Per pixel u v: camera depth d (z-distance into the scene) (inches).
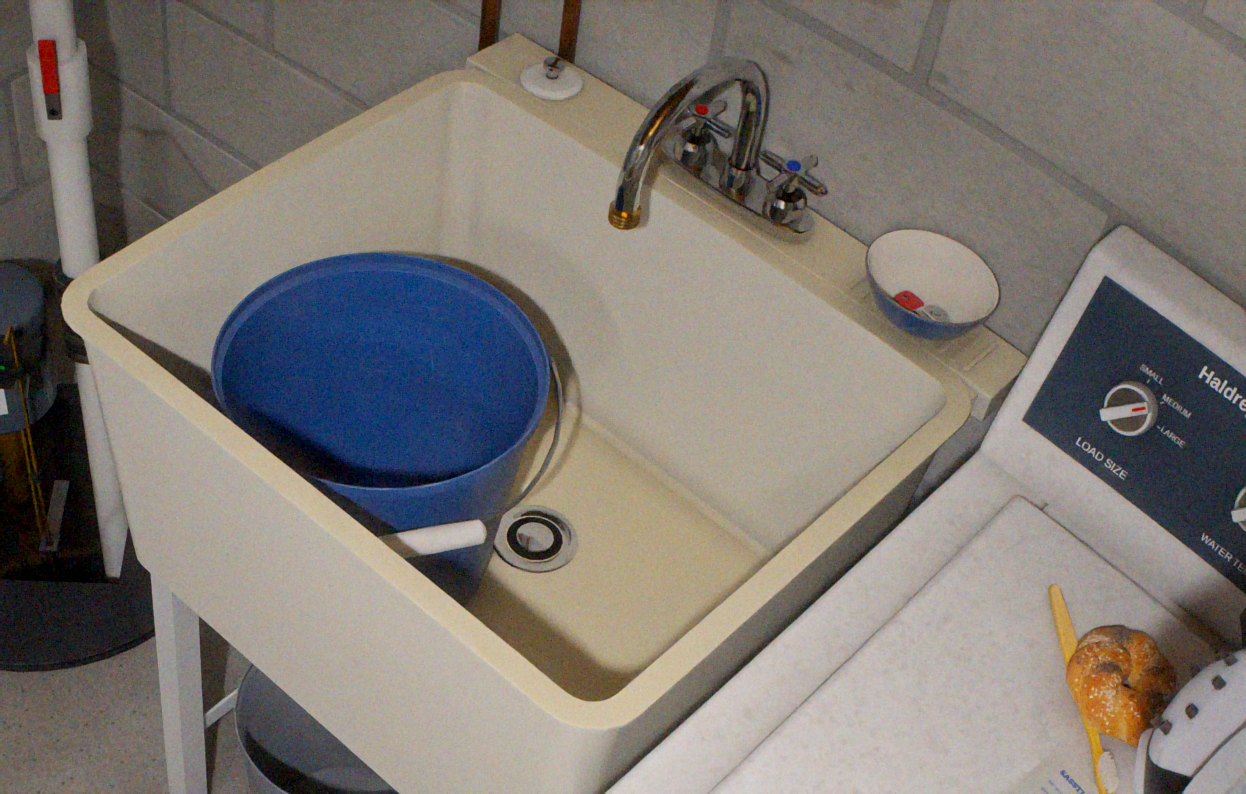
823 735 42.67
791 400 59.27
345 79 74.79
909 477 54.09
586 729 46.44
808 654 45.06
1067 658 43.83
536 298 66.26
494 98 61.01
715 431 63.22
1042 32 46.86
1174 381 44.12
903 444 52.01
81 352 84.69
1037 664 43.98
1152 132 46.12
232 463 52.77
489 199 64.72
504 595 63.77
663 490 66.58
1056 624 44.52
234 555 57.48
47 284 103.02
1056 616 44.56
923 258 55.14
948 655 44.04
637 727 49.49
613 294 62.88
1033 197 51.43
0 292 80.67
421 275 59.09
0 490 102.30
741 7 55.50
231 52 79.79
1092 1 44.67
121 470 60.26
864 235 58.33
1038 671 43.86
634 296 62.11
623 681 61.89
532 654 62.42
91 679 87.93
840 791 41.84
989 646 44.23
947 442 61.63
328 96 76.60
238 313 57.58
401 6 68.72
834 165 57.23
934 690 43.46
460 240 67.22
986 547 46.00
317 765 84.78
